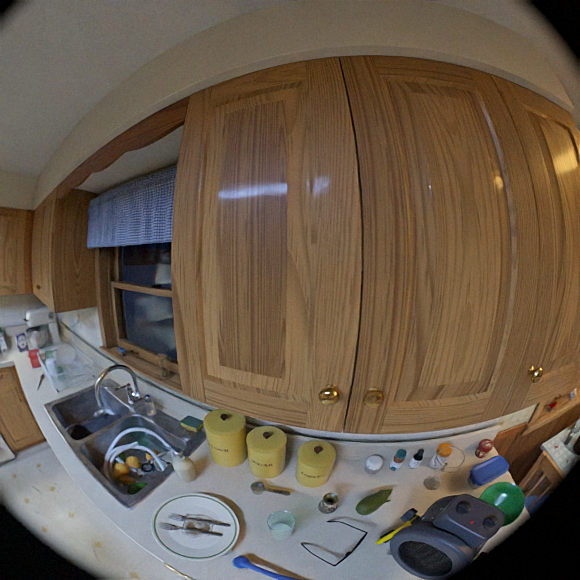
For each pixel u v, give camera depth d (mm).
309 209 325
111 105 521
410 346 270
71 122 635
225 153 368
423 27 191
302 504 355
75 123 657
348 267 298
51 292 773
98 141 526
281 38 301
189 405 767
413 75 243
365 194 288
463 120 220
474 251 230
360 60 275
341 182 300
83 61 330
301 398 324
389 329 276
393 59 252
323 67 300
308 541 206
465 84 204
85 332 1166
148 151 677
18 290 926
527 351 173
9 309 921
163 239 748
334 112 299
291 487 432
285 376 331
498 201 210
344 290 300
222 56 349
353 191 294
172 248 408
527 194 180
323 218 310
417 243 270
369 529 208
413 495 283
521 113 155
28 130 501
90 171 582
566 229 133
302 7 280
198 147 389
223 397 373
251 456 494
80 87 448
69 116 585
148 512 240
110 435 548
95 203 949
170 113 430
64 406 580
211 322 382
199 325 388
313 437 621
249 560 137
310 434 618
